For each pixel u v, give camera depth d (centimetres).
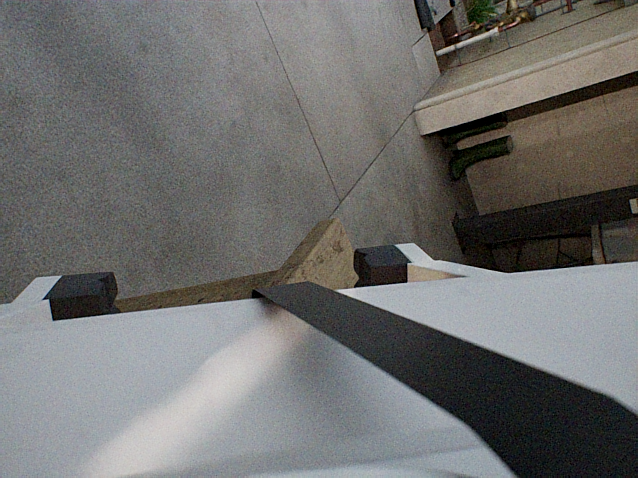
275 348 6.8
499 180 403.6
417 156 325.7
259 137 190.0
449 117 325.7
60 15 132.1
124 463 5.1
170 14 163.6
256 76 195.3
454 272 11.4
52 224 119.8
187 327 7.5
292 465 5.1
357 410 5.6
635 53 281.7
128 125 142.0
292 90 214.9
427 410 5.6
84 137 130.5
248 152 182.9
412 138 323.6
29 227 115.7
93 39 138.5
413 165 317.2
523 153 388.8
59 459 5.2
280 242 189.2
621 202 319.9
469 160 379.5
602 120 363.1
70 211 123.8
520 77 303.6
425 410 5.6
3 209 112.1
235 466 5.0
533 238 406.7
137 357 6.8
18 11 123.6
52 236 119.3
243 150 180.8
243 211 174.9
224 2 187.4
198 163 161.2
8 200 113.3
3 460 5.2
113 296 12.6
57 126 125.3
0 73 117.3
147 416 5.7
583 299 7.9
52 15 130.3
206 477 5.0
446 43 468.4
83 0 138.5
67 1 134.5
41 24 127.5
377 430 5.3
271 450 5.1
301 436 5.3
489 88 310.8
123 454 5.2
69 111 128.6
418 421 5.4
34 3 127.2
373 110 280.7
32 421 5.7
